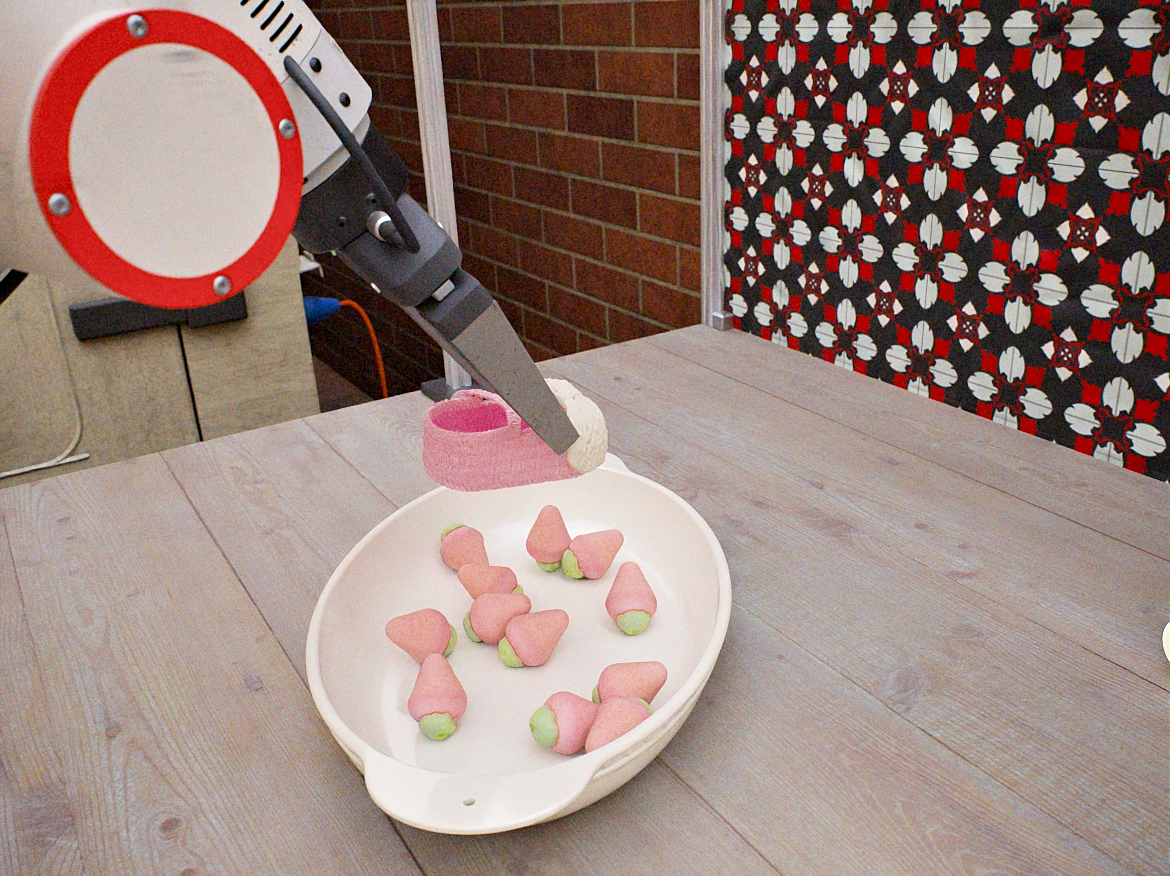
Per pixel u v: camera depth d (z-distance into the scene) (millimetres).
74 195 268
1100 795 517
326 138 436
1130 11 760
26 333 1419
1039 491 821
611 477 762
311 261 1907
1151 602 671
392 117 2616
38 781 561
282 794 543
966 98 895
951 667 617
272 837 516
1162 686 592
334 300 1964
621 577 651
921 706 586
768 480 861
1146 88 763
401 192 476
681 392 1056
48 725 605
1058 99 824
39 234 275
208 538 810
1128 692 589
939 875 475
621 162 1820
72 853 512
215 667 651
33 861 508
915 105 943
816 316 1120
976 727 567
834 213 1060
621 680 557
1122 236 806
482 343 482
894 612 674
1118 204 802
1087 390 864
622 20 1718
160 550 796
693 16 1568
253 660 656
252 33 408
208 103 291
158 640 682
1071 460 870
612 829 510
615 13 1730
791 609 682
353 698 590
